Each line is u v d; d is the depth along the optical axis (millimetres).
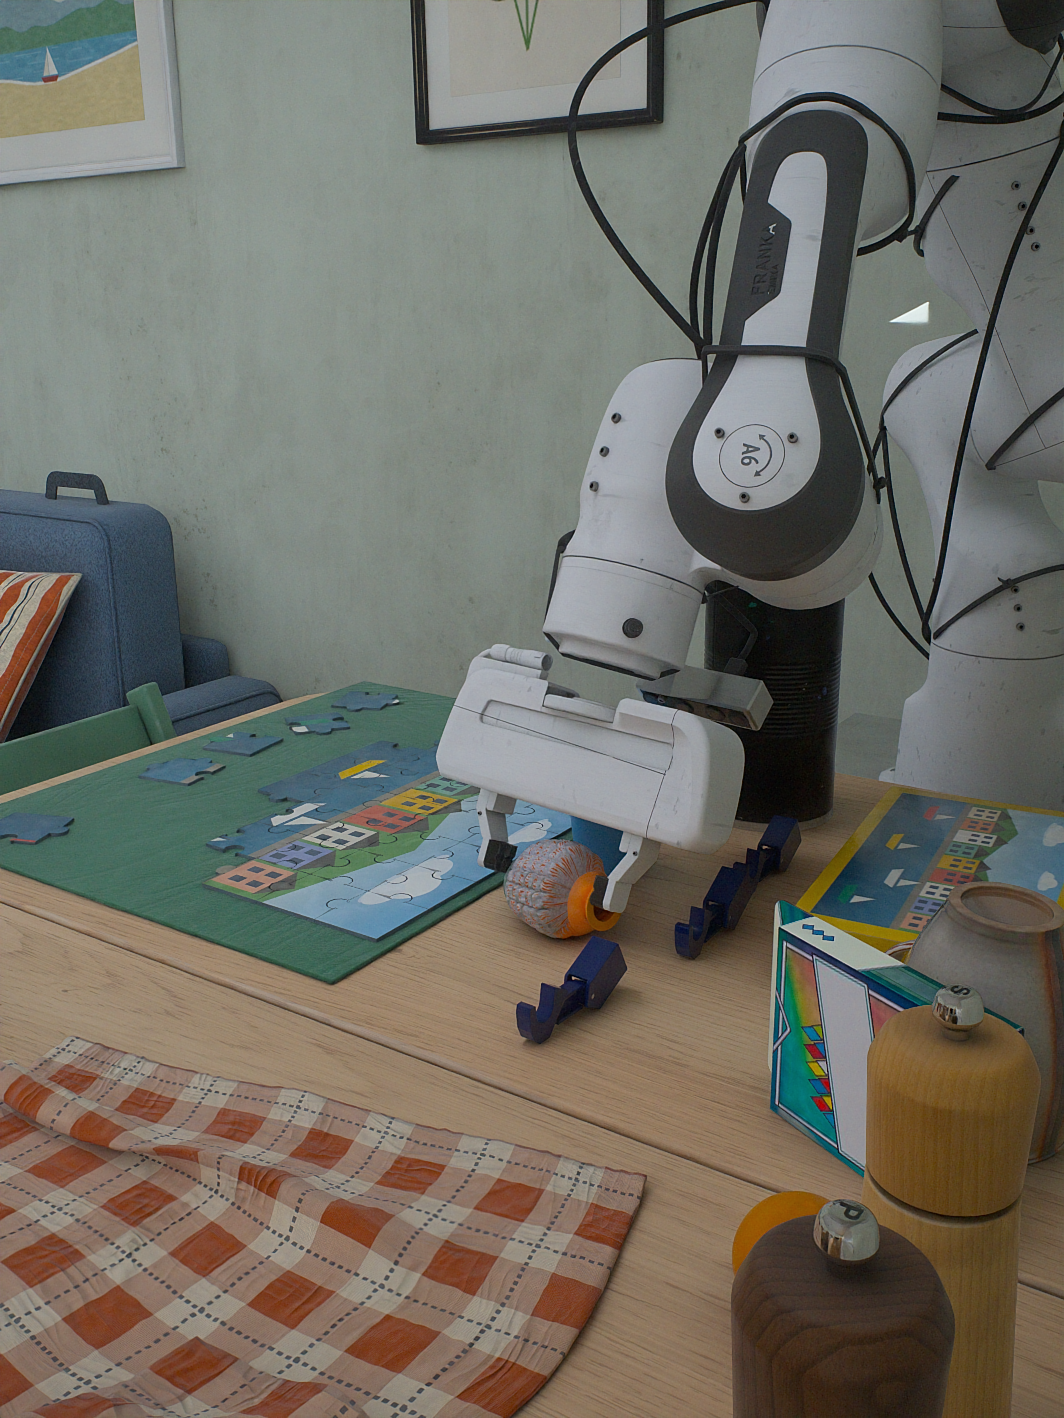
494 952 794
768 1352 280
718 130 1460
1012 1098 366
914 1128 372
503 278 1657
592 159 1552
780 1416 281
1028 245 956
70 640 1925
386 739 1183
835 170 703
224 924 826
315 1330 500
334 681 1984
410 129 1681
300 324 1857
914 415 1090
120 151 1960
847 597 1505
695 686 868
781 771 961
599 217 727
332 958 782
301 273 1834
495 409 1710
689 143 1482
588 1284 521
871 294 1410
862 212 711
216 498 2031
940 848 827
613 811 766
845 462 662
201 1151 579
